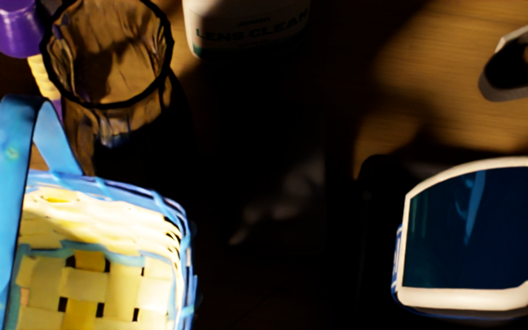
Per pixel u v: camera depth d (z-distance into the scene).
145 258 0.785
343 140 0.833
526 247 0.698
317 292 0.800
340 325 0.775
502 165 0.725
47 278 0.797
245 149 0.812
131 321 0.786
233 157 0.811
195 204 0.818
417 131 0.835
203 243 0.810
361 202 0.795
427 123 0.837
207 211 0.817
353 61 0.851
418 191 0.754
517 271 0.693
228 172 0.809
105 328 0.787
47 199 0.724
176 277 0.757
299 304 0.798
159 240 0.739
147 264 0.787
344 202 0.819
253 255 0.808
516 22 0.860
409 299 0.725
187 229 0.683
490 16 0.862
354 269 0.781
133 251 0.778
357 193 0.800
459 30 0.858
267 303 0.798
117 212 0.724
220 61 0.835
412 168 0.802
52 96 0.811
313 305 0.798
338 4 0.864
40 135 0.649
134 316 0.795
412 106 0.841
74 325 0.788
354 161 0.828
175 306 0.771
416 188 0.757
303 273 0.804
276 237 0.793
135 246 0.767
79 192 0.714
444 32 0.858
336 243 0.811
